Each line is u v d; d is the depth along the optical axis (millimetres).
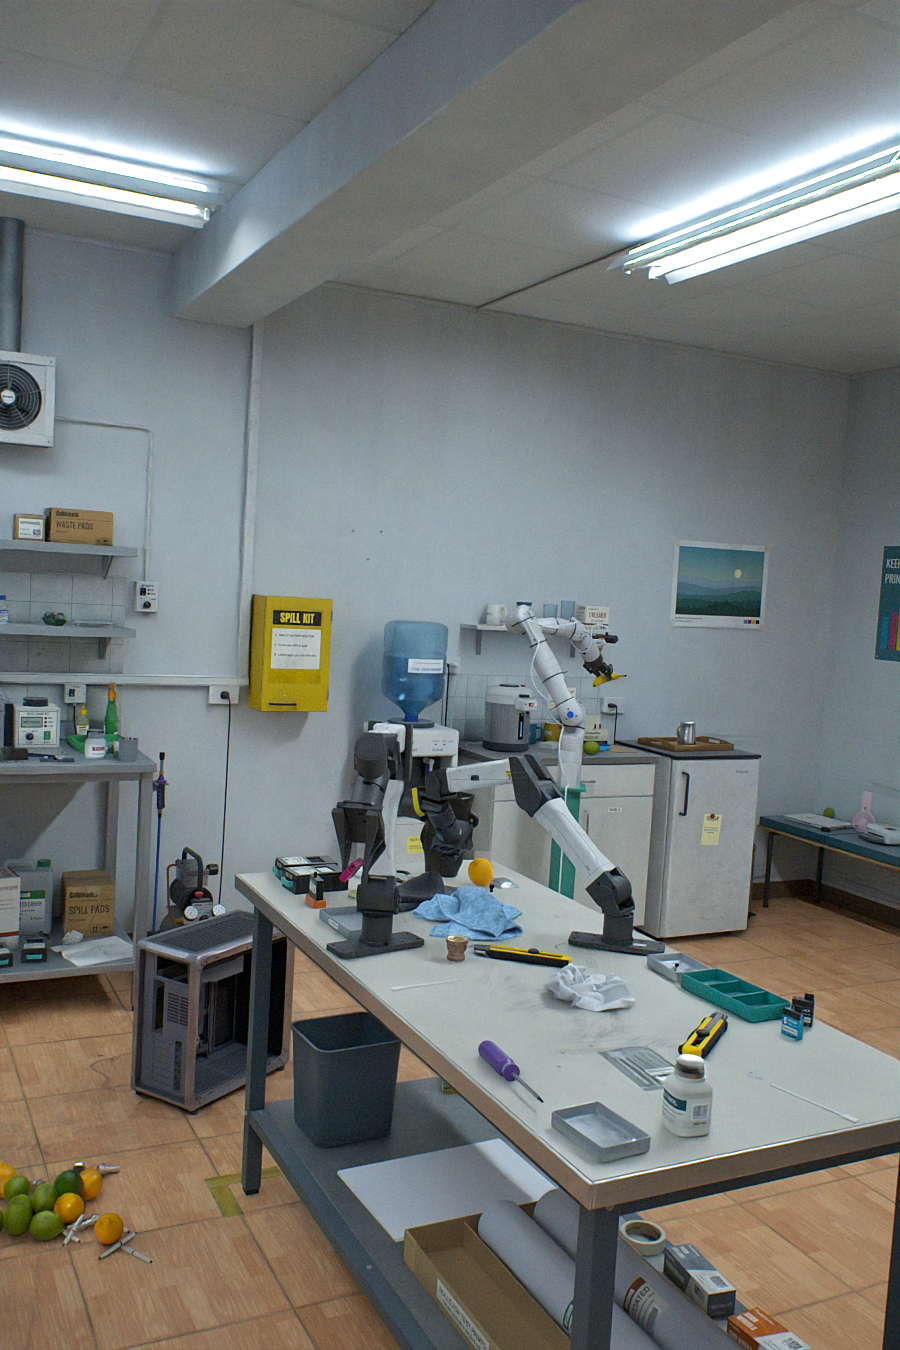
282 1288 2546
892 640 5791
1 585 4328
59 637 4436
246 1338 2373
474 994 2145
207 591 4680
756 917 5772
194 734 4711
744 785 5313
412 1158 2697
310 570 4865
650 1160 1552
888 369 5823
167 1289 2519
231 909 4848
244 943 3446
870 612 5927
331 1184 2568
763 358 5792
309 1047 2743
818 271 4233
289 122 3129
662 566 5658
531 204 3681
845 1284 2685
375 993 2121
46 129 3283
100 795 4567
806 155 3149
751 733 6004
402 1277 2240
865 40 2493
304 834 4962
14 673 4353
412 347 4975
